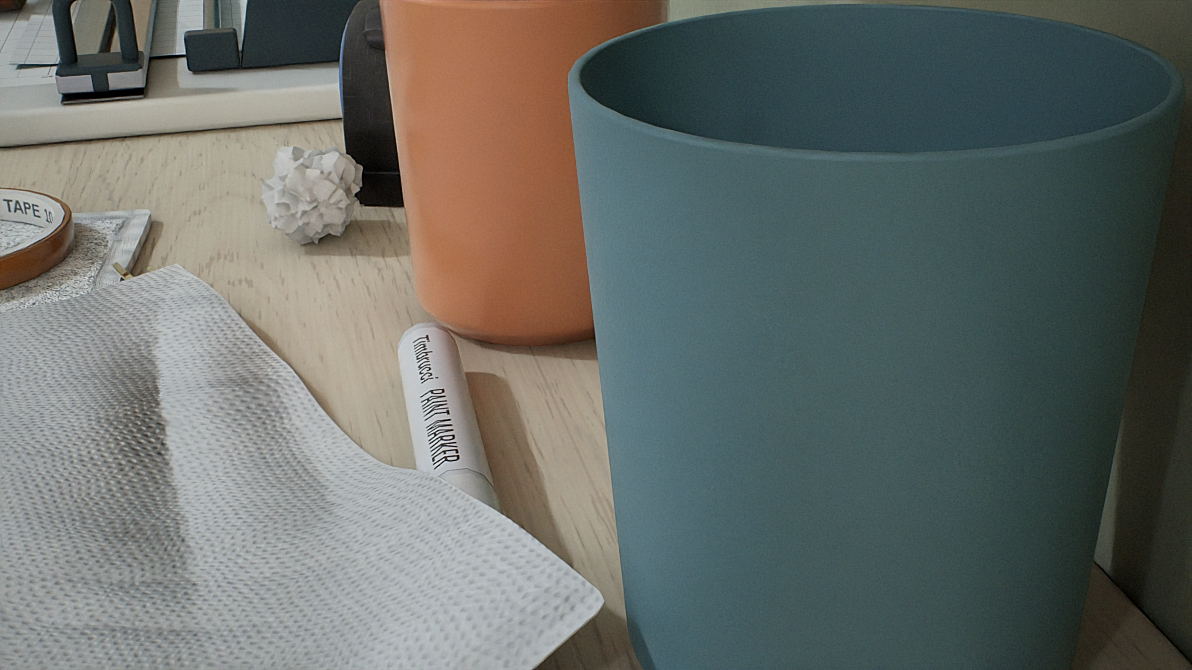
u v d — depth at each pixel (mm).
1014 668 274
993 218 230
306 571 341
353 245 534
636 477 277
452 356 415
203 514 370
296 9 687
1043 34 299
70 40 652
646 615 291
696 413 257
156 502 376
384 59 558
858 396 243
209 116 660
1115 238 243
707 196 238
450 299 451
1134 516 331
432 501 342
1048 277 238
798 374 244
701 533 267
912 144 320
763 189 232
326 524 358
